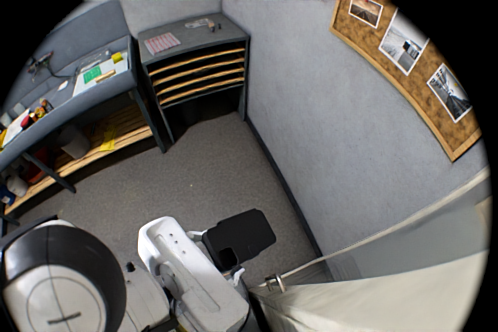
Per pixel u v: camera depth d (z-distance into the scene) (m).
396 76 0.431
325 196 1.147
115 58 1.029
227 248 0.367
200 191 1.710
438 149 0.405
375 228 0.809
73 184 1.763
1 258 0.067
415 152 0.495
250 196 1.690
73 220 1.627
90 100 1.025
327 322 0.125
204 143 1.881
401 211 0.633
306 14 0.626
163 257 0.285
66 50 1.016
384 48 0.412
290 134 1.272
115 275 0.127
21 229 0.108
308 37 0.705
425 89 0.359
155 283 0.243
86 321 0.093
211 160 1.814
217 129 1.939
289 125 1.237
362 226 0.899
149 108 1.747
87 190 1.734
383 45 0.408
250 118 1.855
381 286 0.126
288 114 1.192
